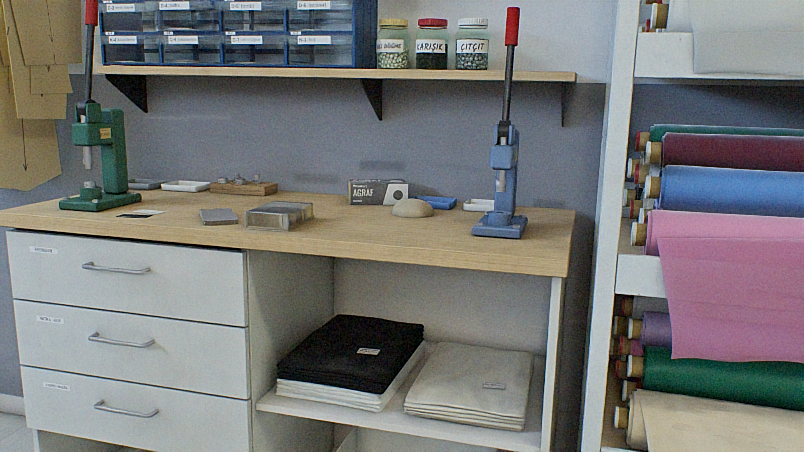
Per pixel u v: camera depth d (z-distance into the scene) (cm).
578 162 170.3
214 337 146.4
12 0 172.6
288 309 163.9
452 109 176.4
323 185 190.6
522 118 172.0
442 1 171.6
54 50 187.2
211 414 150.7
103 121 162.2
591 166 169.7
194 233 141.2
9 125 184.6
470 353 169.7
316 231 140.4
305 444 181.0
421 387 150.1
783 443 118.8
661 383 130.2
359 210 164.8
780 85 154.7
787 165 121.5
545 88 169.0
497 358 167.3
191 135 199.0
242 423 148.9
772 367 126.2
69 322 156.6
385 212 162.8
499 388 150.6
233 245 139.2
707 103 159.6
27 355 162.2
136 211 157.3
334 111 185.4
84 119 156.3
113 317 152.8
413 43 175.8
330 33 161.8
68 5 190.9
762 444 120.0
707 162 125.1
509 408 141.5
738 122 158.6
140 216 151.6
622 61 111.9
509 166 136.0
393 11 175.5
